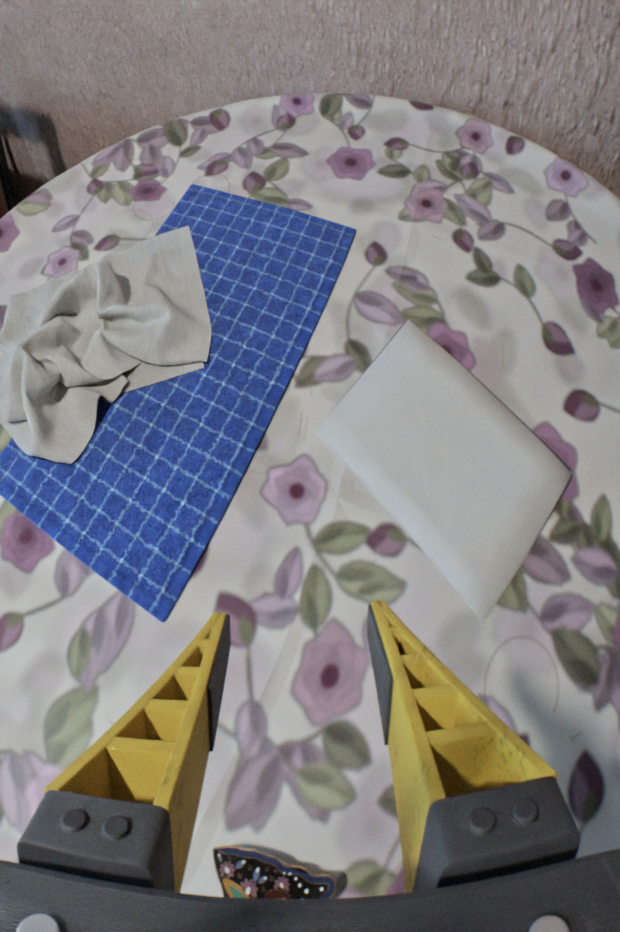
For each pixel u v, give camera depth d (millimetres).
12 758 393
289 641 379
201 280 622
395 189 608
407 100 685
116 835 72
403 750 83
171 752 92
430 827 59
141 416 542
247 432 492
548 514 336
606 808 205
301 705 349
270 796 320
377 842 274
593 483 334
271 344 538
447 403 425
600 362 384
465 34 600
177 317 569
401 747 85
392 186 613
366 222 594
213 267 627
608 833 194
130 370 579
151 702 110
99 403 569
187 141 802
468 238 527
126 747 96
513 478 366
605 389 369
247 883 275
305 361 518
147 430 531
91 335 626
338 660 357
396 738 91
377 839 275
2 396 615
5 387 625
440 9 605
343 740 323
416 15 635
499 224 521
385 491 412
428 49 654
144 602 434
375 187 622
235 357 545
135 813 77
